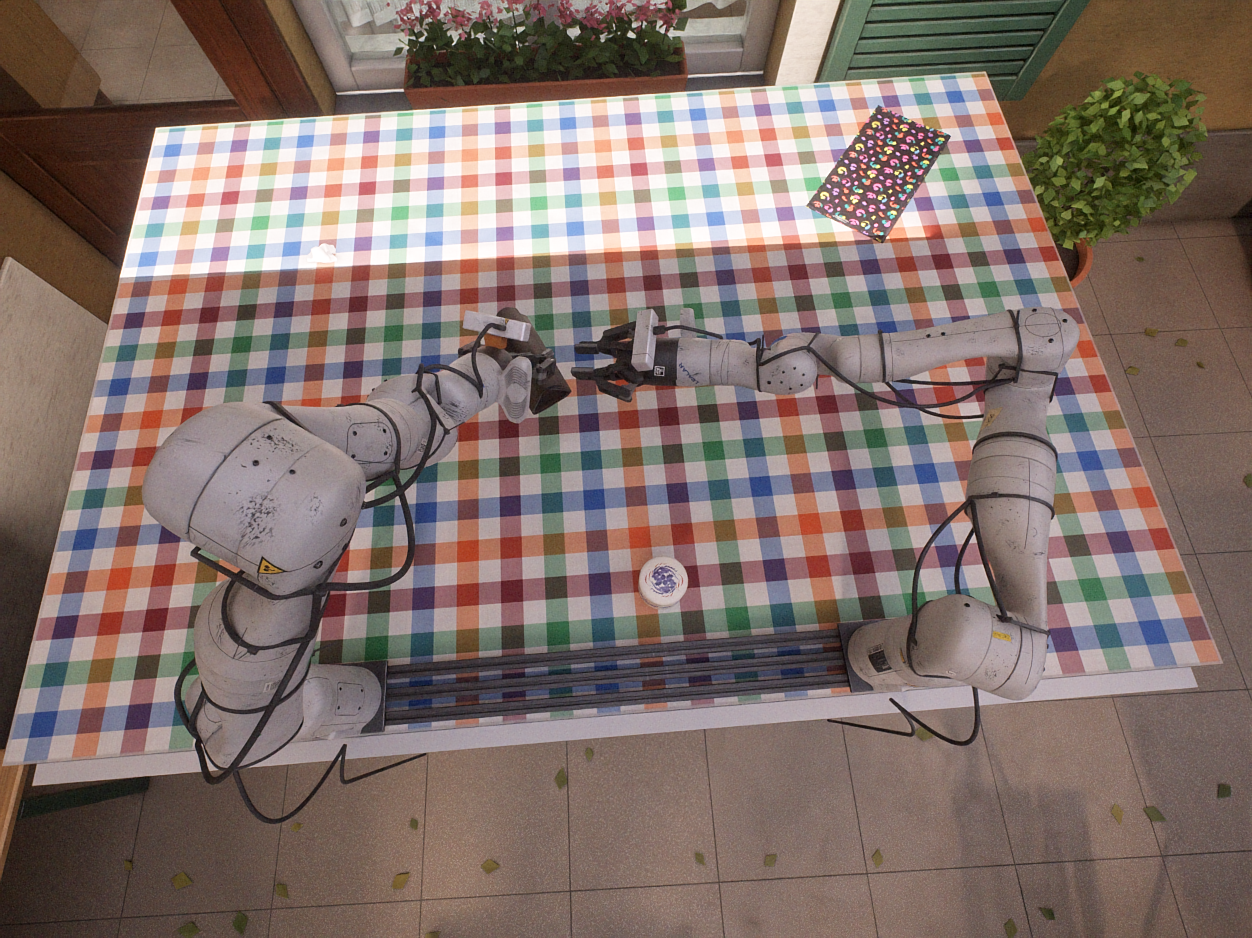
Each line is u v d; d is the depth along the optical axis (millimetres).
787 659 959
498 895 1647
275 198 1315
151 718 959
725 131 1366
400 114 1395
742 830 1693
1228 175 2172
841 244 1256
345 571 1035
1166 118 1553
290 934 1622
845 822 1697
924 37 1624
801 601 1009
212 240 1278
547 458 1101
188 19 1502
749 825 1697
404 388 669
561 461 1099
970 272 1229
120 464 1107
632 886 1650
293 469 358
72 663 989
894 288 1218
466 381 757
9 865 1684
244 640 446
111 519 1071
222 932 1625
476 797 1728
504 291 1226
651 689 958
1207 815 1692
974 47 1667
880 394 1138
